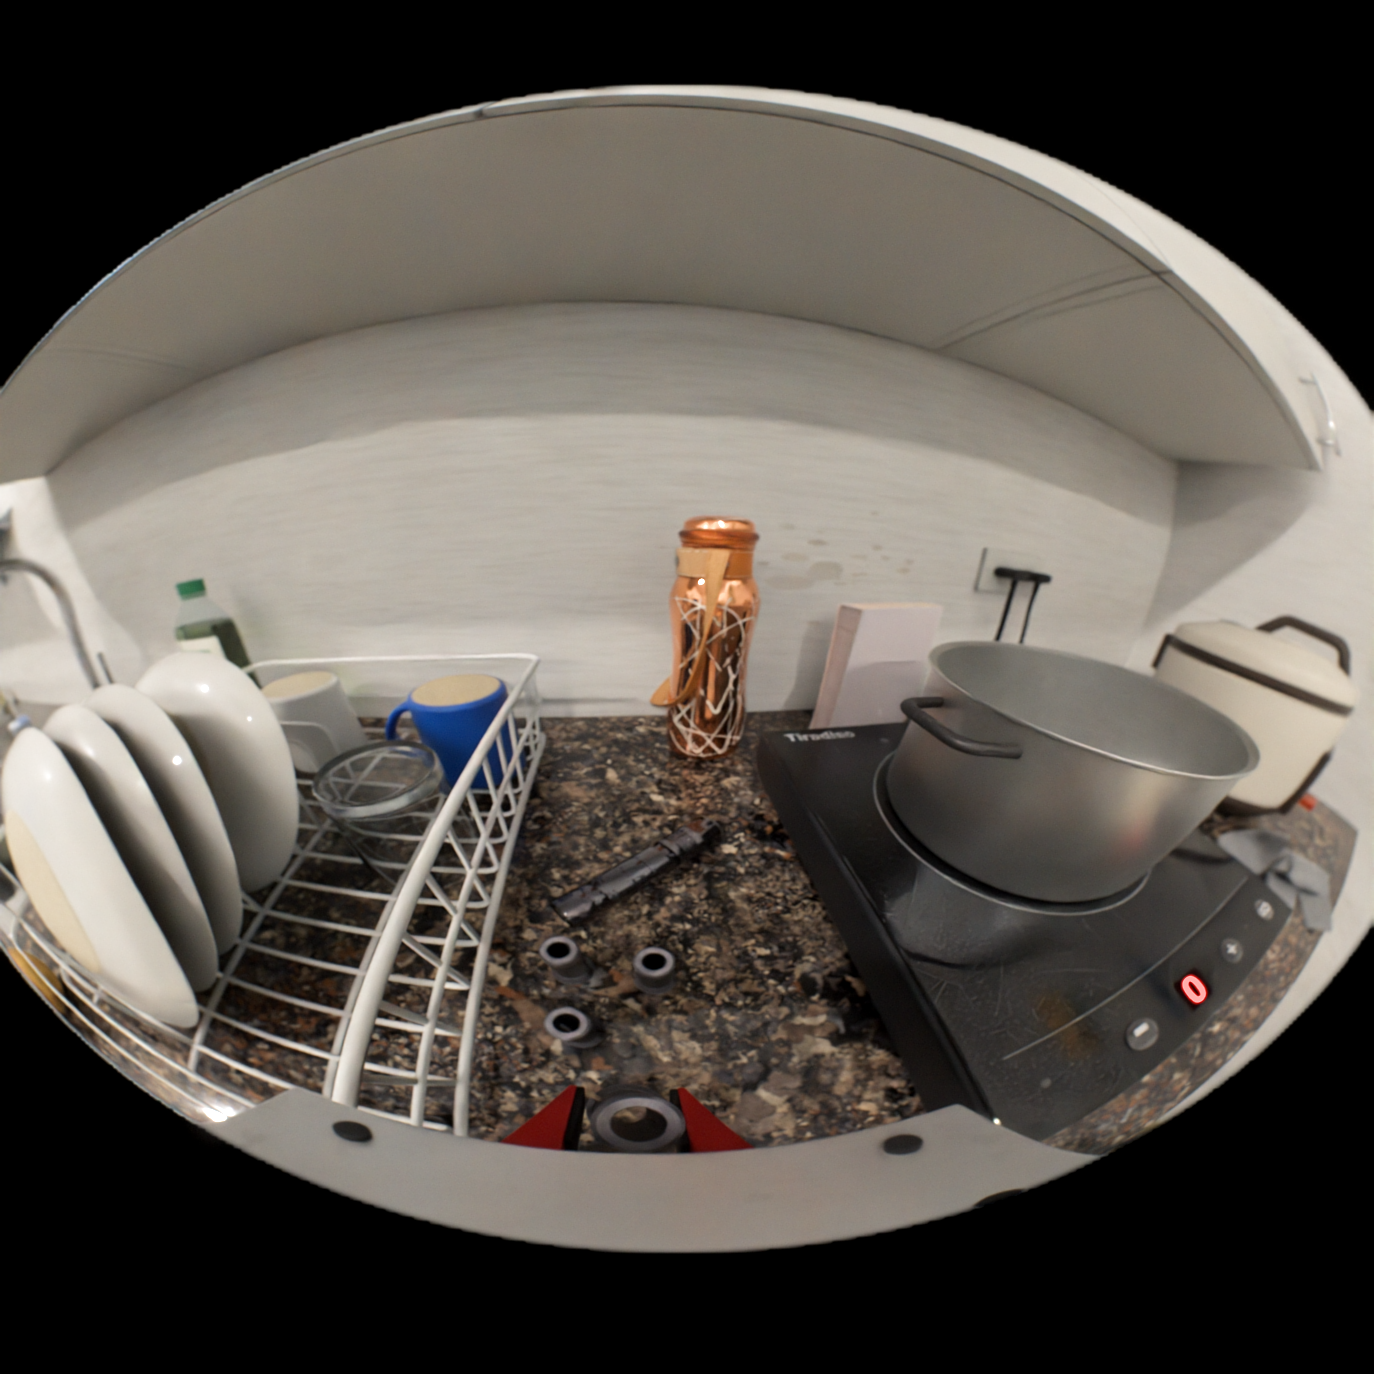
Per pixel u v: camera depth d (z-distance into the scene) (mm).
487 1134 50
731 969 163
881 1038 110
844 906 172
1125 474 362
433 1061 88
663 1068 102
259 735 153
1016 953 108
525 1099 76
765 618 428
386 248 97
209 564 302
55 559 206
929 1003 94
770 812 301
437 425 286
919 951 121
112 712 94
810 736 315
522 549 361
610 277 192
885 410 319
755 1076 96
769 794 298
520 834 266
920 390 307
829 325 265
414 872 109
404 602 370
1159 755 170
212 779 135
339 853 217
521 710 451
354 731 308
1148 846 100
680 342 271
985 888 150
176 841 89
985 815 150
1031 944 110
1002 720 143
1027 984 90
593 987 149
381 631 381
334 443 273
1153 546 430
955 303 174
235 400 213
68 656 287
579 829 276
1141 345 121
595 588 390
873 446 340
